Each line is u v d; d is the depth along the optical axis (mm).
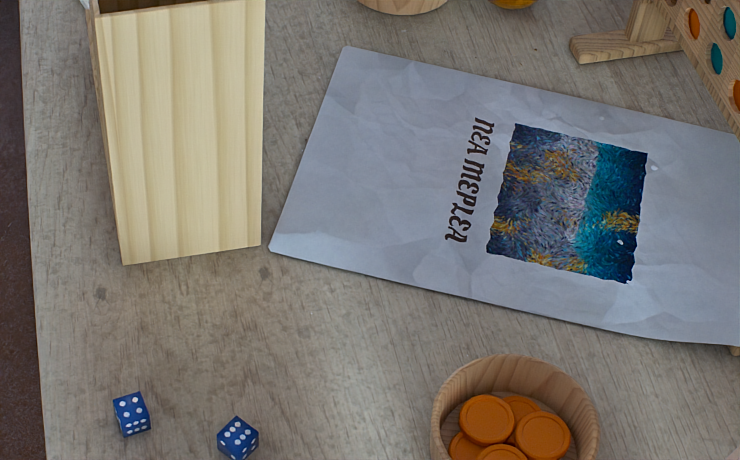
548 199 824
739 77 781
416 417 719
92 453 689
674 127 873
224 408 714
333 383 729
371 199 814
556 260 794
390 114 861
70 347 731
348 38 907
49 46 882
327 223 798
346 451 702
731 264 801
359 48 898
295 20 915
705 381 747
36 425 1536
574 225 812
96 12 616
